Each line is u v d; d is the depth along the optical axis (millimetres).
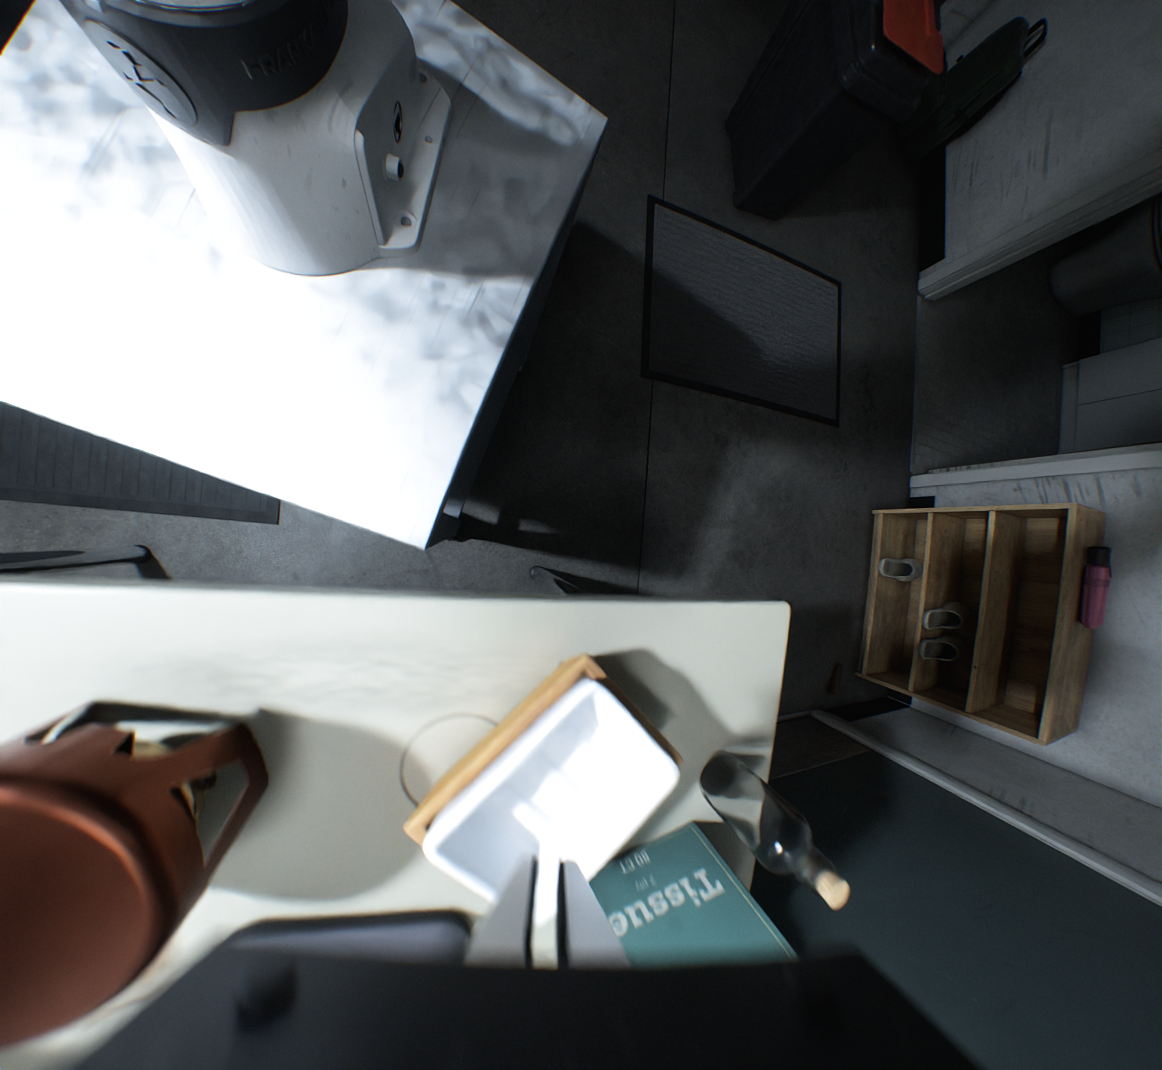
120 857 95
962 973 465
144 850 99
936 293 1433
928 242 1414
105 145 198
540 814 186
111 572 646
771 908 570
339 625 171
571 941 69
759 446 1177
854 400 1333
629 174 971
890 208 1372
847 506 1346
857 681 1436
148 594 143
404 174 253
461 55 267
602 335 973
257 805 161
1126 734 880
